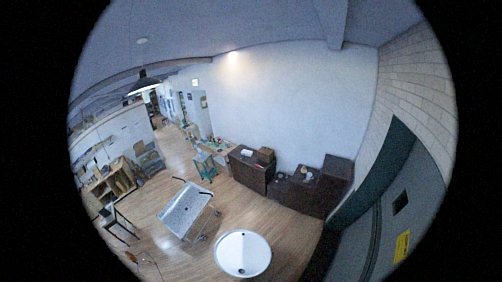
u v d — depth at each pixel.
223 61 2.136
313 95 1.502
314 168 1.910
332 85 1.307
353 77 1.111
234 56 1.949
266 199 2.250
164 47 0.867
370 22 0.377
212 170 2.723
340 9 0.287
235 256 0.723
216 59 2.219
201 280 0.517
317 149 1.756
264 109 2.042
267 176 2.110
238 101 2.311
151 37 0.509
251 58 1.788
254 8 0.546
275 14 0.640
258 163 2.133
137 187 1.880
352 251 0.610
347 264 0.466
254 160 2.211
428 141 0.147
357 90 1.138
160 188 2.155
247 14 0.630
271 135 2.172
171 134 4.947
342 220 1.217
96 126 0.889
